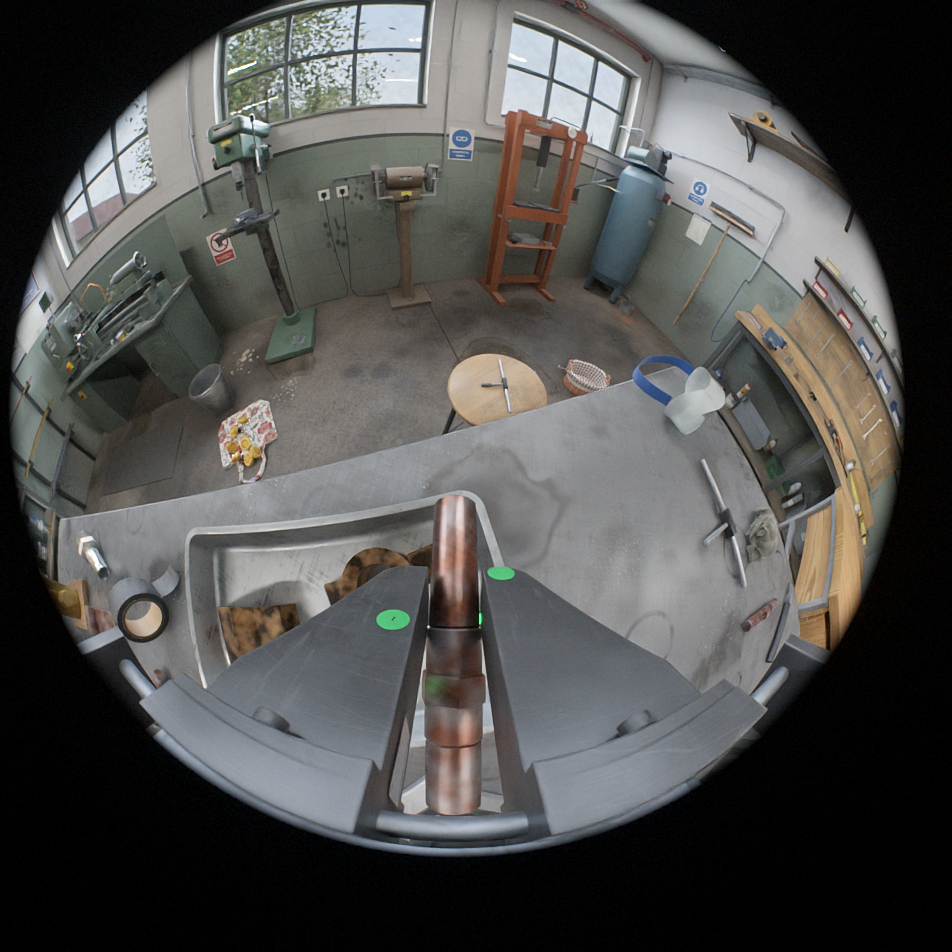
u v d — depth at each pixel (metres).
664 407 0.339
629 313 2.255
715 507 0.236
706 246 1.359
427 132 1.134
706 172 0.911
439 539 0.091
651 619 0.163
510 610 0.054
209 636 0.102
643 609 0.172
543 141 1.133
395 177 1.178
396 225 1.714
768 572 0.153
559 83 0.855
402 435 1.291
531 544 0.220
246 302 1.657
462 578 0.078
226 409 1.254
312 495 0.230
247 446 1.110
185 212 0.786
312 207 1.331
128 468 0.852
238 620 0.111
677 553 0.205
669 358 0.383
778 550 0.169
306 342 1.589
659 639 0.146
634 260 1.938
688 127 0.714
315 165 1.079
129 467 0.860
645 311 2.379
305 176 1.114
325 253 1.677
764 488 0.949
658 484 0.260
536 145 1.350
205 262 1.188
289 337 1.619
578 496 0.251
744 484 0.255
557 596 0.058
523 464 0.270
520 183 1.652
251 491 0.221
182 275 1.012
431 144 1.225
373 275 2.014
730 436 0.315
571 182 1.401
